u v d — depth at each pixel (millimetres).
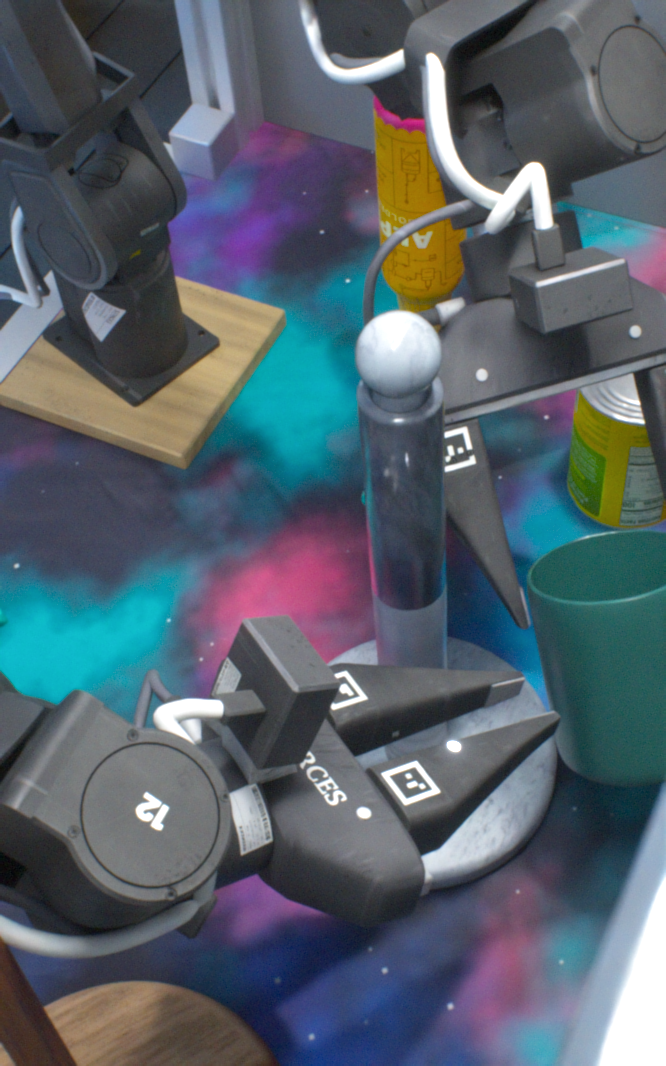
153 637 924
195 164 1169
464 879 811
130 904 494
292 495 985
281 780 600
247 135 1194
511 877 818
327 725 628
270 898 818
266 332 1054
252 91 1179
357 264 1112
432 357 584
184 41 1135
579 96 635
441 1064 762
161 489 994
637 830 830
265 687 561
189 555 960
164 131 2646
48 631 931
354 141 1188
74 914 524
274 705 557
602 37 636
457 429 714
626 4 645
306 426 1020
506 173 690
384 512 651
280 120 1207
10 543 974
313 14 711
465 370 706
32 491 999
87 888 496
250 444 1013
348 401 1032
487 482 720
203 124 1160
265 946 803
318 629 921
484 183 694
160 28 2822
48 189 894
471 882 817
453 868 804
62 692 904
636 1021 63
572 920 802
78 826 492
